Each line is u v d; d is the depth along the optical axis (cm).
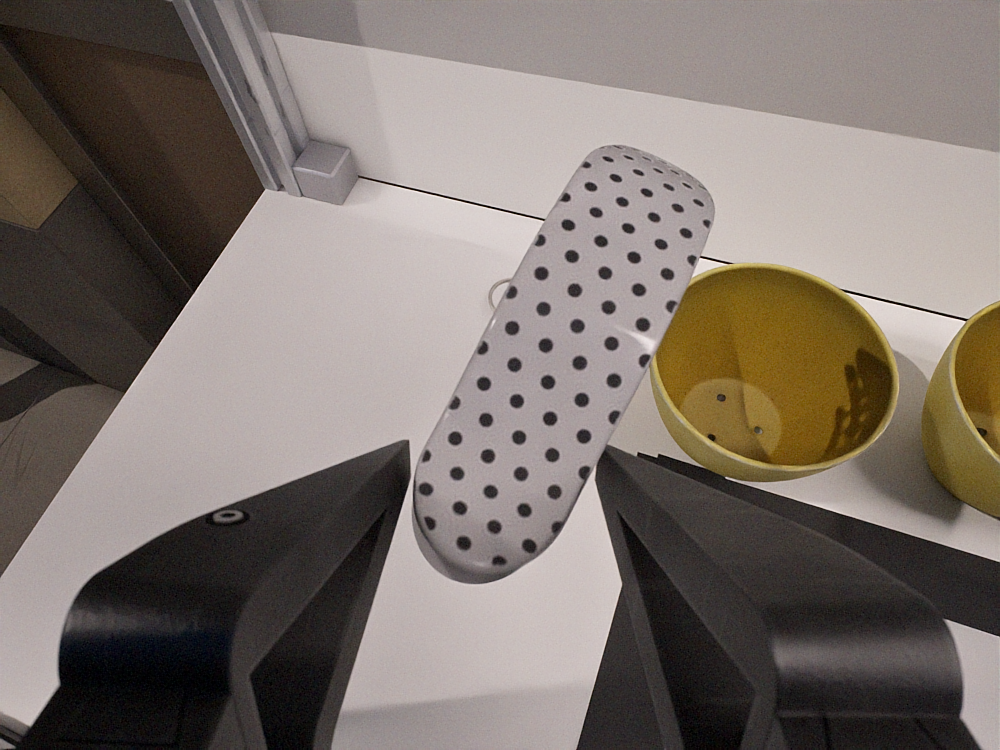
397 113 37.7
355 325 38.2
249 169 58.9
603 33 29.0
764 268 29.7
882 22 24.6
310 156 41.4
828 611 6.9
